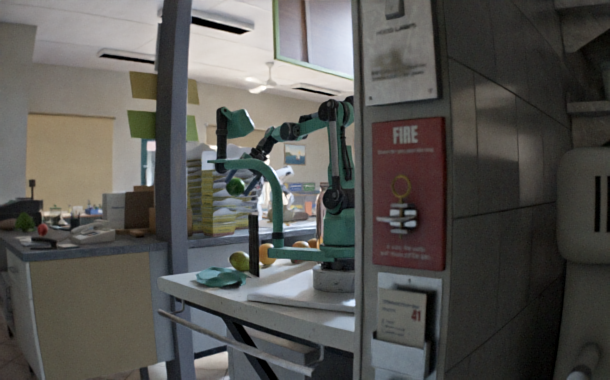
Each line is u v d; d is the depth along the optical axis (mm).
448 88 546
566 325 718
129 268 2173
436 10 545
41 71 6078
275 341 1256
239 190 1318
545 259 935
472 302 602
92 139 6816
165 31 2390
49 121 6234
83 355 1950
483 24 648
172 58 2323
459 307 569
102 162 6963
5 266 2661
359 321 641
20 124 4453
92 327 2001
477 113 609
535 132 856
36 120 6064
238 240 2699
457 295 562
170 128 2323
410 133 572
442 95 547
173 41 2323
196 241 2479
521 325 809
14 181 4418
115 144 7150
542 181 896
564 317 725
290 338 922
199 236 2636
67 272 1919
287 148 10095
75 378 1903
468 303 591
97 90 6855
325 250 1036
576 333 700
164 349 2316
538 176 868
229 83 8629
